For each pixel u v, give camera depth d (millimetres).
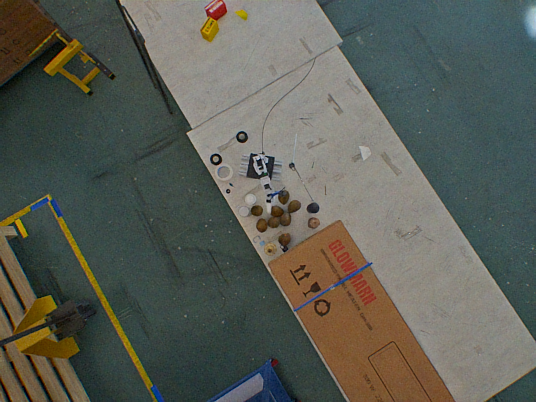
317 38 1911
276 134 1849
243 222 1796
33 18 2297
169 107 2495
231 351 2412
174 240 2502
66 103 2623
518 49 2659
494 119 2596
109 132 2596
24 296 2319
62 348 2231
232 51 1904
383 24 2686
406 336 1574
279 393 2190
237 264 2481
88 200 2537
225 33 1916
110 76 2594
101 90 2633
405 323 1582
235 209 1804
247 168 1829
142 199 2537
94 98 2626
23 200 2539
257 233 1789
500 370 1708
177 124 2601
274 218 1714
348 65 1892
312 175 1823
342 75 1886
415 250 1777
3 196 2543
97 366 2404
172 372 2398
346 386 1551
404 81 2633
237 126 1855
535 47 2660
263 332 2426
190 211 2525
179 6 1935
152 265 2482
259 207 1724
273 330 2427
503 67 2643
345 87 1878
